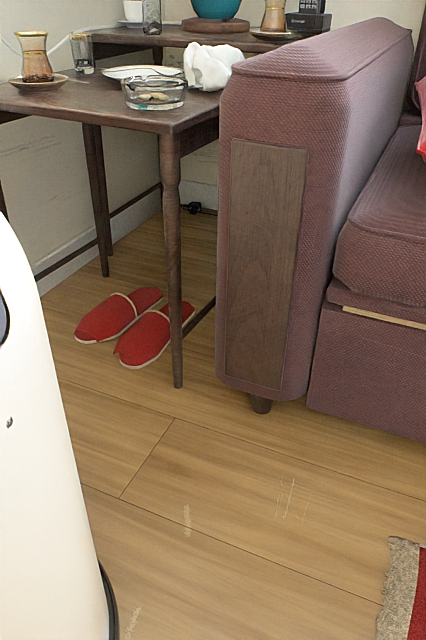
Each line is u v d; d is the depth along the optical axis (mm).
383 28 988
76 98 800
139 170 1537
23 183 1109
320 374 796
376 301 681
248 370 804
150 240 1517
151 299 1221
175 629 620
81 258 1360
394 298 662
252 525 741
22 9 986
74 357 1054
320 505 771
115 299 1141
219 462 836
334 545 717
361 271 650
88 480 801
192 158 1662
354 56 681
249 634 616
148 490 788
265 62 595
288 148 594
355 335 733
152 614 634
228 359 809
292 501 776
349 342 743
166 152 717
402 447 869
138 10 1164
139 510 758
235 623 627
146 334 1053
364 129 719
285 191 623
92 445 860
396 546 710
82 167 1283
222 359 831
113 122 714
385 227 629
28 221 1153
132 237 1532
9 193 1078
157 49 1385
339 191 649
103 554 699
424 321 667
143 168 1556
